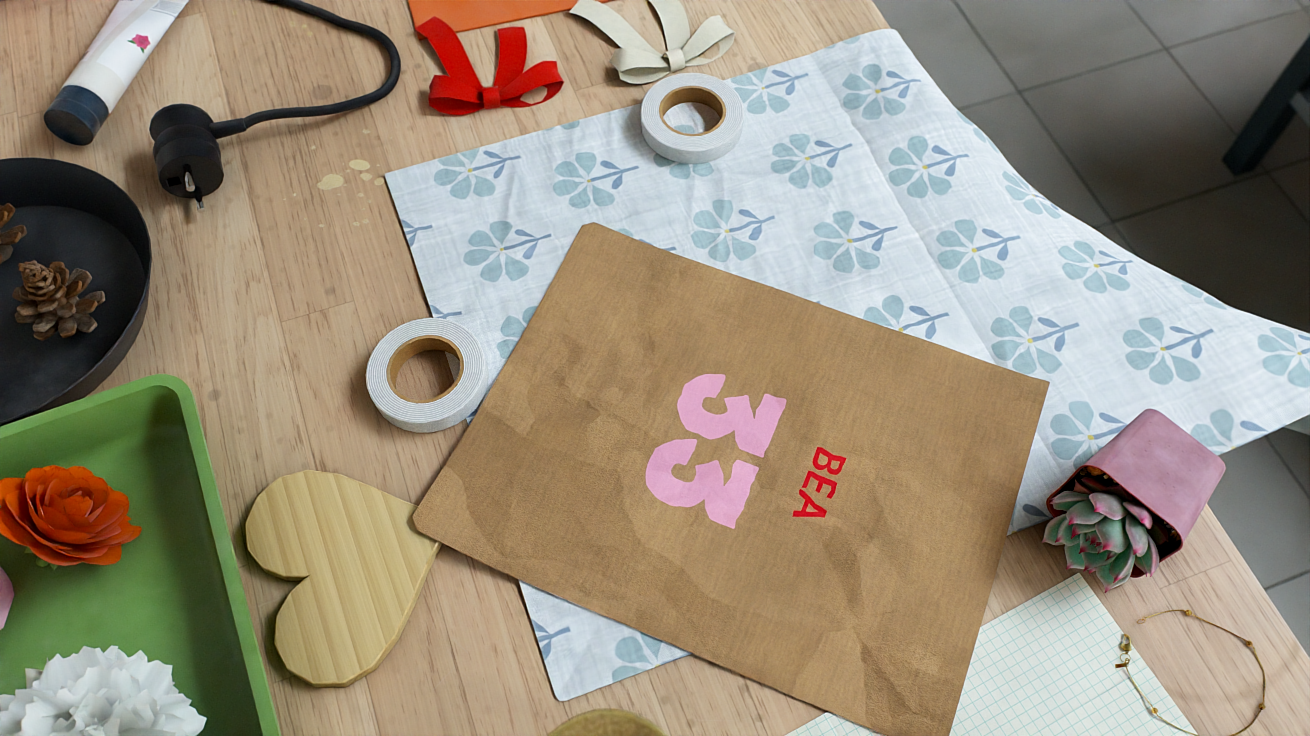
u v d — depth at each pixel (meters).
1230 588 0.537
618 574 0.535
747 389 0.586
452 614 0.528
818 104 0.690
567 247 0.632
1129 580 0.539
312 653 0.511
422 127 0.680
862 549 0.543
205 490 0.522
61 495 0.517
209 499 0.519
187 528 0.547
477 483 0.556
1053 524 0.530
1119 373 0.592
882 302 0.616
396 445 0.573
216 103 0.689
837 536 0.546
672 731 0.502
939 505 0.555
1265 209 1.783
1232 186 1.806
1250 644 0.521
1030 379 0.589
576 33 0.721
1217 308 0.619
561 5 0.731
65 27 0.721
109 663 0.470
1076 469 0.566
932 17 1.994
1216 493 1.534
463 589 0.535
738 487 0.558
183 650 0.517
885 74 0.696
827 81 0.699
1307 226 1.766
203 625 0.523
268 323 0.609
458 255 0.629
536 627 0.524
